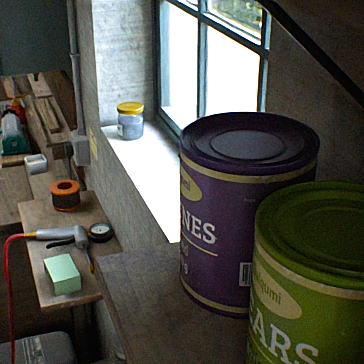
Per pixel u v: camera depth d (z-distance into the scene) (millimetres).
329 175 536
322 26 508
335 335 298
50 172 2266
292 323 309
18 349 1907
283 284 305
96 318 2340
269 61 610
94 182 1833
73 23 1660
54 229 1605
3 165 2300
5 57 1742
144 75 1553
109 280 491
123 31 1483
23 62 1764
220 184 398
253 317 345
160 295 473
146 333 435
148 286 483
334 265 300
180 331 436
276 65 597
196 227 429
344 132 502
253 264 338
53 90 2271
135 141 1497
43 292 1411
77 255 1541
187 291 470
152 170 1354
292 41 560
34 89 2373
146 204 1227
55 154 1944
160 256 519
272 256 308
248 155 415
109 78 1528
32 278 2190
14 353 1755
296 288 298
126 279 492
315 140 425
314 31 521
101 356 2386
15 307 2226
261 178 388
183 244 456
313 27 522
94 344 2555
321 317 296
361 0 110
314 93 538
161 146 1467
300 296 299
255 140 437
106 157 1571
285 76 583
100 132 1596
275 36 590
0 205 2054
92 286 1426
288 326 312
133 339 430
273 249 304
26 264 2155
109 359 1401
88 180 1946
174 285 483
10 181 2209
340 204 353
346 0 114
